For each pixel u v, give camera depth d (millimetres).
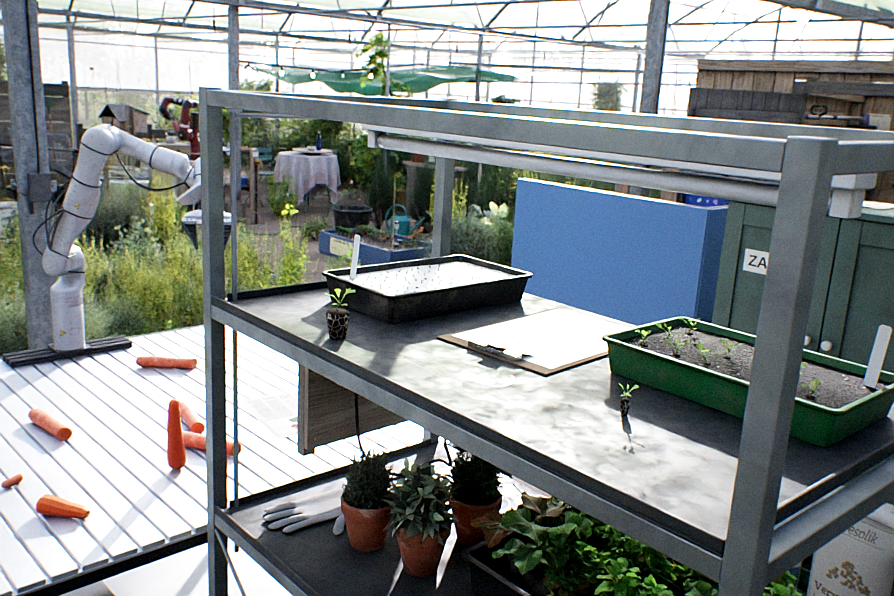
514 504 1704
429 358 1267
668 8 5595
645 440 1010
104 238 7928
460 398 1111
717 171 1007
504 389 1154
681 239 2924
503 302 1610
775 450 719
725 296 2718
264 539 1524
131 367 2613
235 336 1547
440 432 1055
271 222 10692
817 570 2758
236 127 10261
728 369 1151
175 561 2789
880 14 7607
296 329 1376
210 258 1490
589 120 1501
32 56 3172
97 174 2475
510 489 1767
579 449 973
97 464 1965
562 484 906
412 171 11723
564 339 1391
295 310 1488
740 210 2641
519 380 1193
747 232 2641
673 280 2969
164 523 1726
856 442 1042
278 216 11185
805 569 3037
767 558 758
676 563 1340
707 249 2873
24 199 3263
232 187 1477
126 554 1622
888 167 747
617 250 3140
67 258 2571
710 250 2888
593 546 1367
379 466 1486
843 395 1074
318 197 13201
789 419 724
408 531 1391
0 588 1488
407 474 1417
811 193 661
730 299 2705
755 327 2661
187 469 1982
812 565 2788
